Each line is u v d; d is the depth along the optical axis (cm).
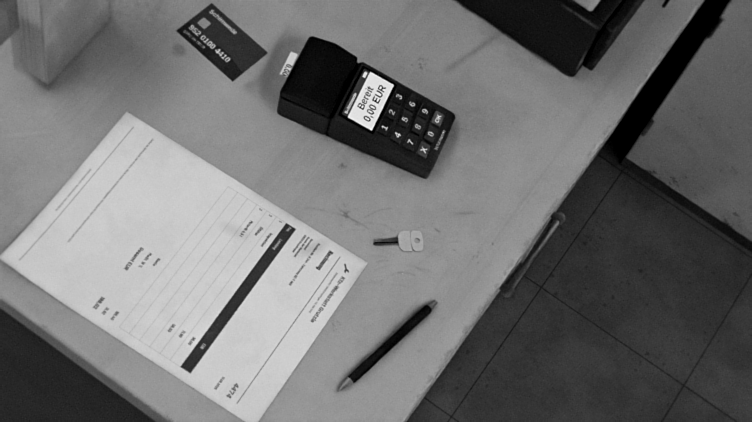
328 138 152.3
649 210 266.0
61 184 144.8
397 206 150.1
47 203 143.7
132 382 137.1
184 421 136.2
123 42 153.3
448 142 154.5
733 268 263.5
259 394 138.5
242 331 141.0
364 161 151.8
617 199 265.9
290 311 142.8
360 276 145.9
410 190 151.2
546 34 157.0
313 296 143.9
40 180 144.7
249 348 140.4
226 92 152.7
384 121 150.0
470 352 247.5
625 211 265.0
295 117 151.1
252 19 157.2
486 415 243.0
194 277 142.7
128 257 142.4
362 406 139.8
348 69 150.6
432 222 149.9
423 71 157.9
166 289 141.6
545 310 253.4
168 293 141.5
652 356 253.0
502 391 245.4
